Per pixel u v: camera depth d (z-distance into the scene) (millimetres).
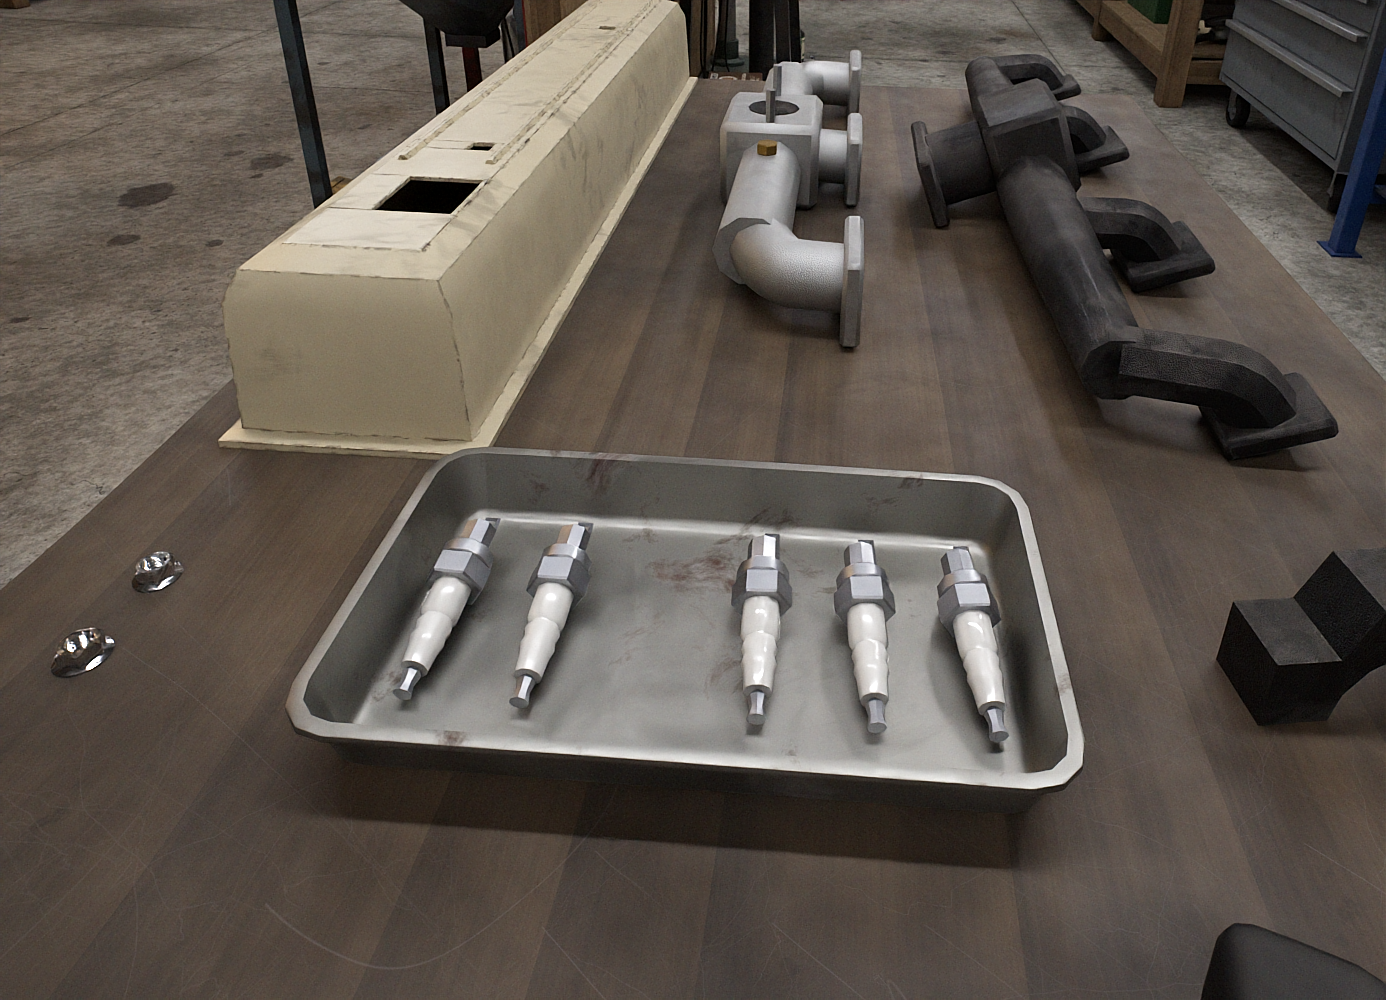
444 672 365
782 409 525
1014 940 287
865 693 348
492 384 510
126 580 404
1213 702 364
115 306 2225
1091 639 389
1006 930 289
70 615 388
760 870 303
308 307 460
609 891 296
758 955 281
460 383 471
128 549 420
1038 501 464
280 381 477
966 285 666
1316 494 475
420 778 328
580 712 351
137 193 2819
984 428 516
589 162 690
